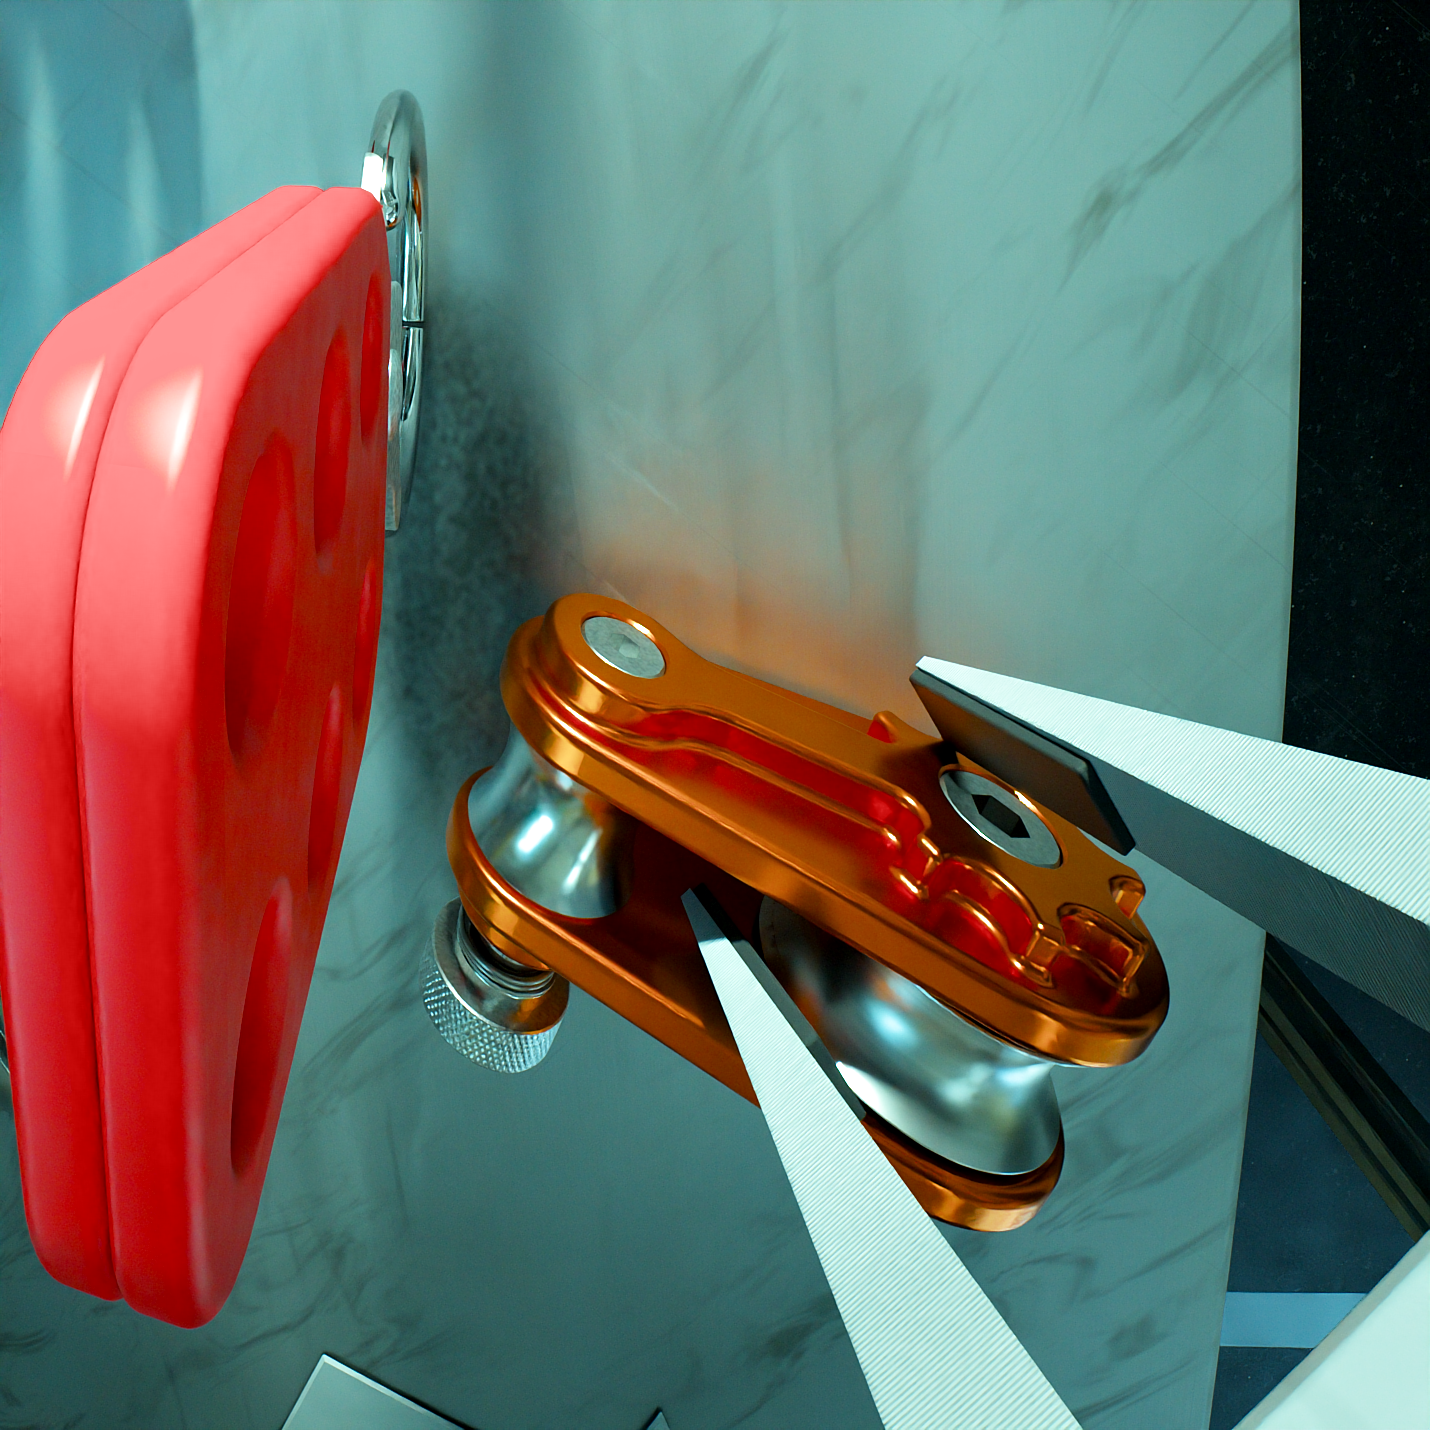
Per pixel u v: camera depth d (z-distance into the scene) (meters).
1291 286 0.111
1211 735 0.083
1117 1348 0.145
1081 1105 0.139
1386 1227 0.901
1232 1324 0.973
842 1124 0.083
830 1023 0.112
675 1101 0.160
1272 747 0.078
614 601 0.140
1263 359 0.114
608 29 0.131
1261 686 0.121
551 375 0.142
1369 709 0.823
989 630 0.131
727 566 0.140
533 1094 0.168
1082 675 0.128
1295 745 0.850
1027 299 0.122
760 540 0.138
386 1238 0.185
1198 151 0.112
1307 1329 0.947
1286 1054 0.611
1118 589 0.124
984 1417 0.058
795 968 0.119
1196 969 0.130
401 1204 0.182
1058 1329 0.147
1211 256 0.114
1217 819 0.077
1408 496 0.783
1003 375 0.124
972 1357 0.061
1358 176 0.754
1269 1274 0.949
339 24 0.142
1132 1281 0.142
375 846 0.166
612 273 0.137
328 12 0.142
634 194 0.134
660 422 0.139
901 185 0.124
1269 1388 0.973
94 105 0.155
